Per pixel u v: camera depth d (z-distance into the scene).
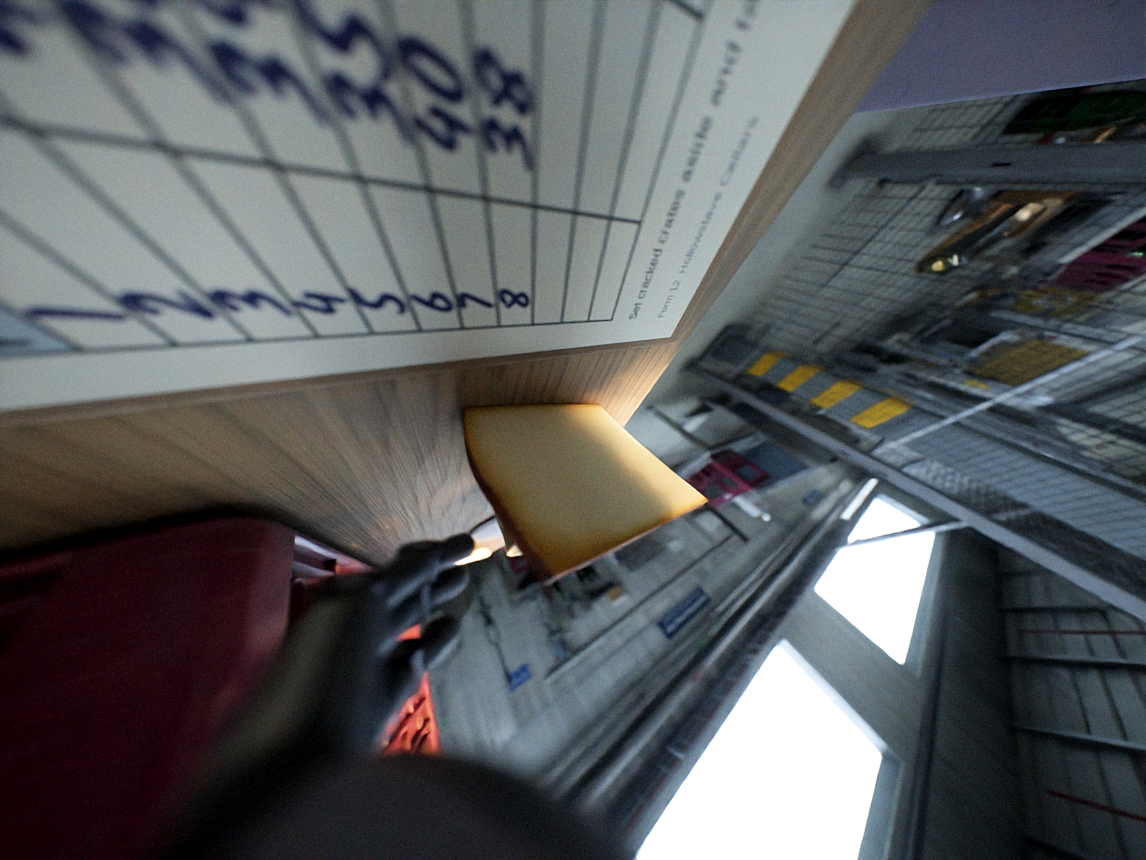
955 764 2.854
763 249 1.164
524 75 0.057
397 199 0.064
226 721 0.079
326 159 0.055
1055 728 3.095
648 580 3.745
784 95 0.083
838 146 0.908
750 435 2.016
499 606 3.109
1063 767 2.805
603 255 0.100
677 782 2.154
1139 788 2.466
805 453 1.919
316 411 0.104
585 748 2.376
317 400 0.100
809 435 1.296
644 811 2.031
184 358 0.070
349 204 0.061
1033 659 3.802
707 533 4.687
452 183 0.066
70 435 0.076
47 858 0.054
